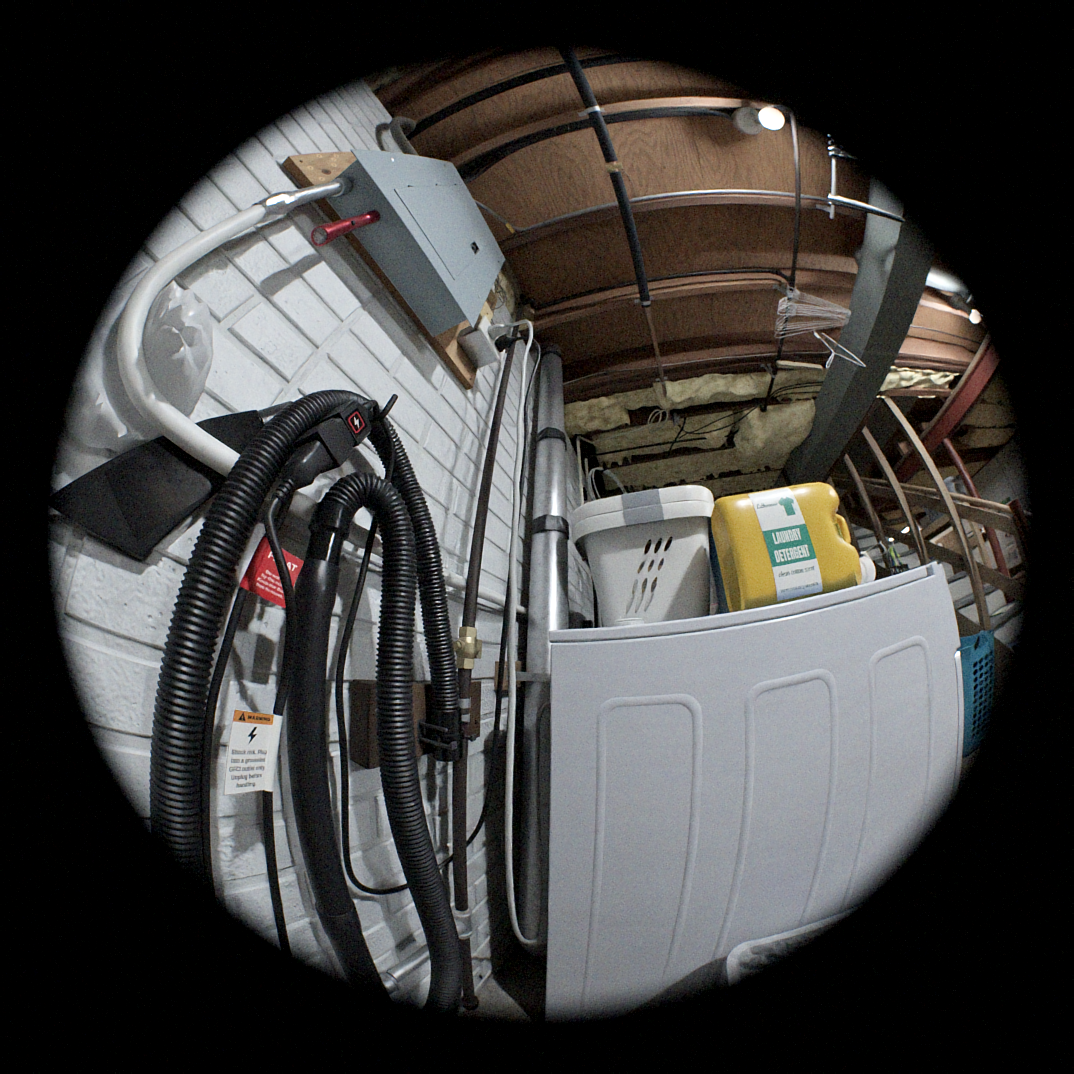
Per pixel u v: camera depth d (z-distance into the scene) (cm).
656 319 122.4
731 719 27.0
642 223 76.7
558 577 69.5
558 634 40.6
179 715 6.4
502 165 55.4
